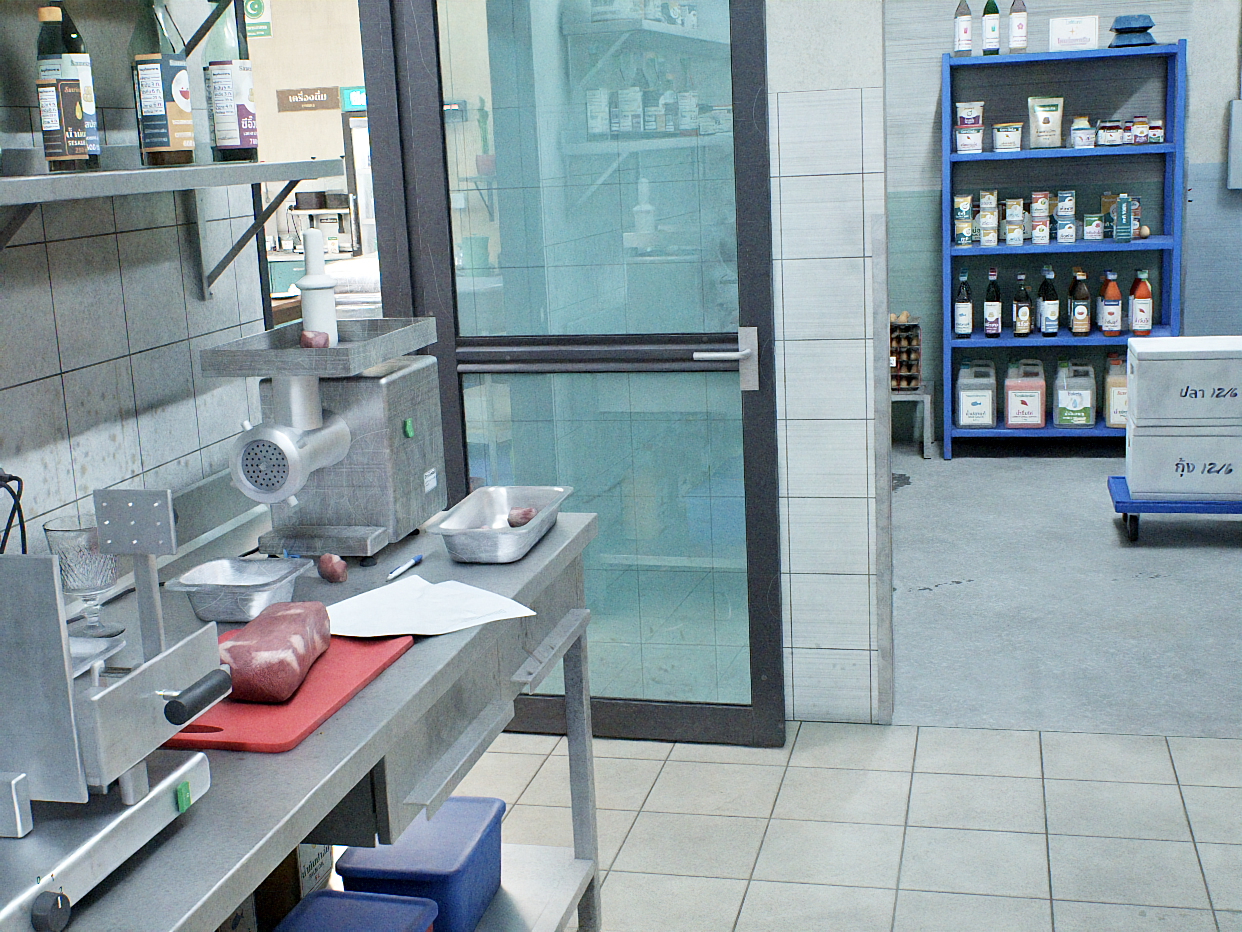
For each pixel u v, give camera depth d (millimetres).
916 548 5710
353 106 9660
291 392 2464
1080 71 7107
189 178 2248
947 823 3461
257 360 2428
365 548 2541
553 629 2665
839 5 3704
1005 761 3780
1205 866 3206
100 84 2515
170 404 2730
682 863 3334
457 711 2192
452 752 2146
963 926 3016
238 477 2401
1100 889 3133
